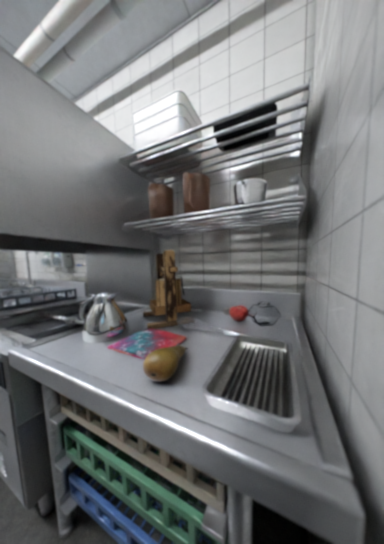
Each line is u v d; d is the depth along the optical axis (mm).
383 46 175
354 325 227
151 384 339
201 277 926
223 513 289
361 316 208
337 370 290
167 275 640
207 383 302
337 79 334
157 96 931
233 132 588
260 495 186
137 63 964
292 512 173
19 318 894
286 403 285
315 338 482
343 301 270
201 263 918
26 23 822
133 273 1037
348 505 155
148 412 255
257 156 753
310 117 662
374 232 183
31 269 1717
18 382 480
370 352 185
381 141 174
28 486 504
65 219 576
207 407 282
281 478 176
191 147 682
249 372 368
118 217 761
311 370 351
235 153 790
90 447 447
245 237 808
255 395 297
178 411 257
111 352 467
